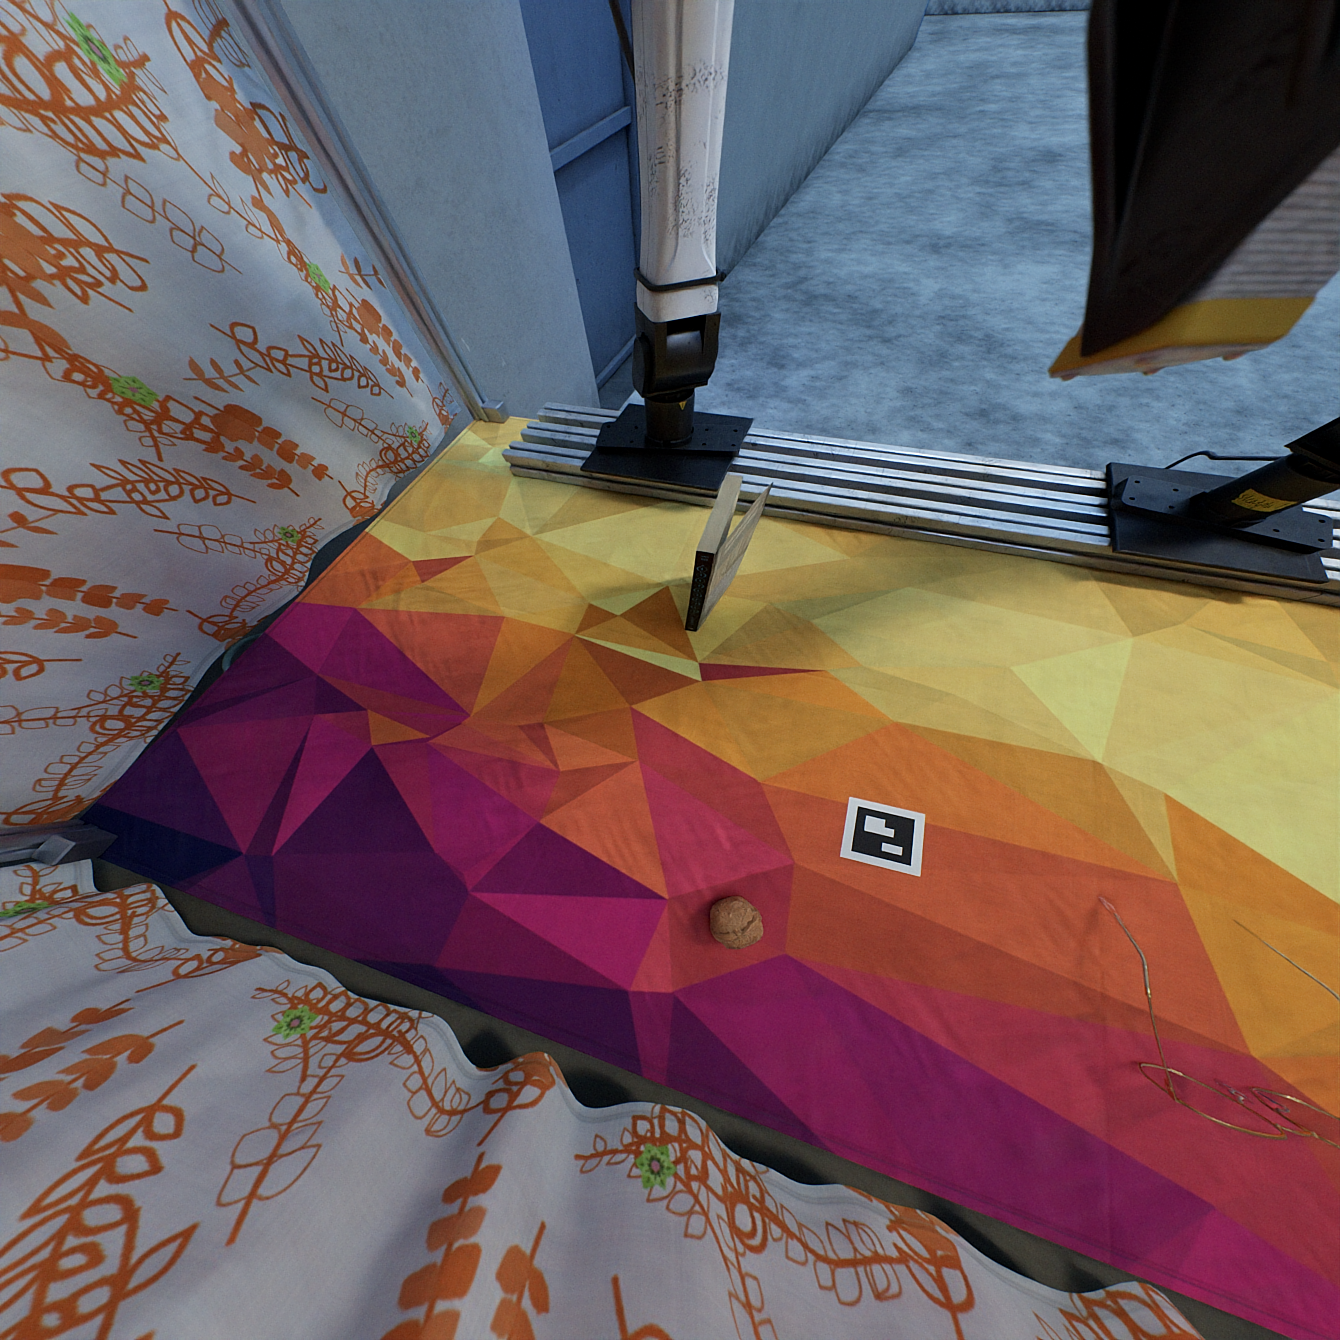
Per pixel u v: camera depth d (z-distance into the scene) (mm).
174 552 327
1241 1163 219
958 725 335
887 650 369
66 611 294
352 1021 249
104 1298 127
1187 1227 210
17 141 214
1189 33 60
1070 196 2466
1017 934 269
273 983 258
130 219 254
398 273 385
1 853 284
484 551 446
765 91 1693
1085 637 366
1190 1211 212
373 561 447
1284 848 285
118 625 323
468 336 888
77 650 307
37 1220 139
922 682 353
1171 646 358
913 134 3129
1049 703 340
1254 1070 235
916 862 291
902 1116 233
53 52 208
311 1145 177
